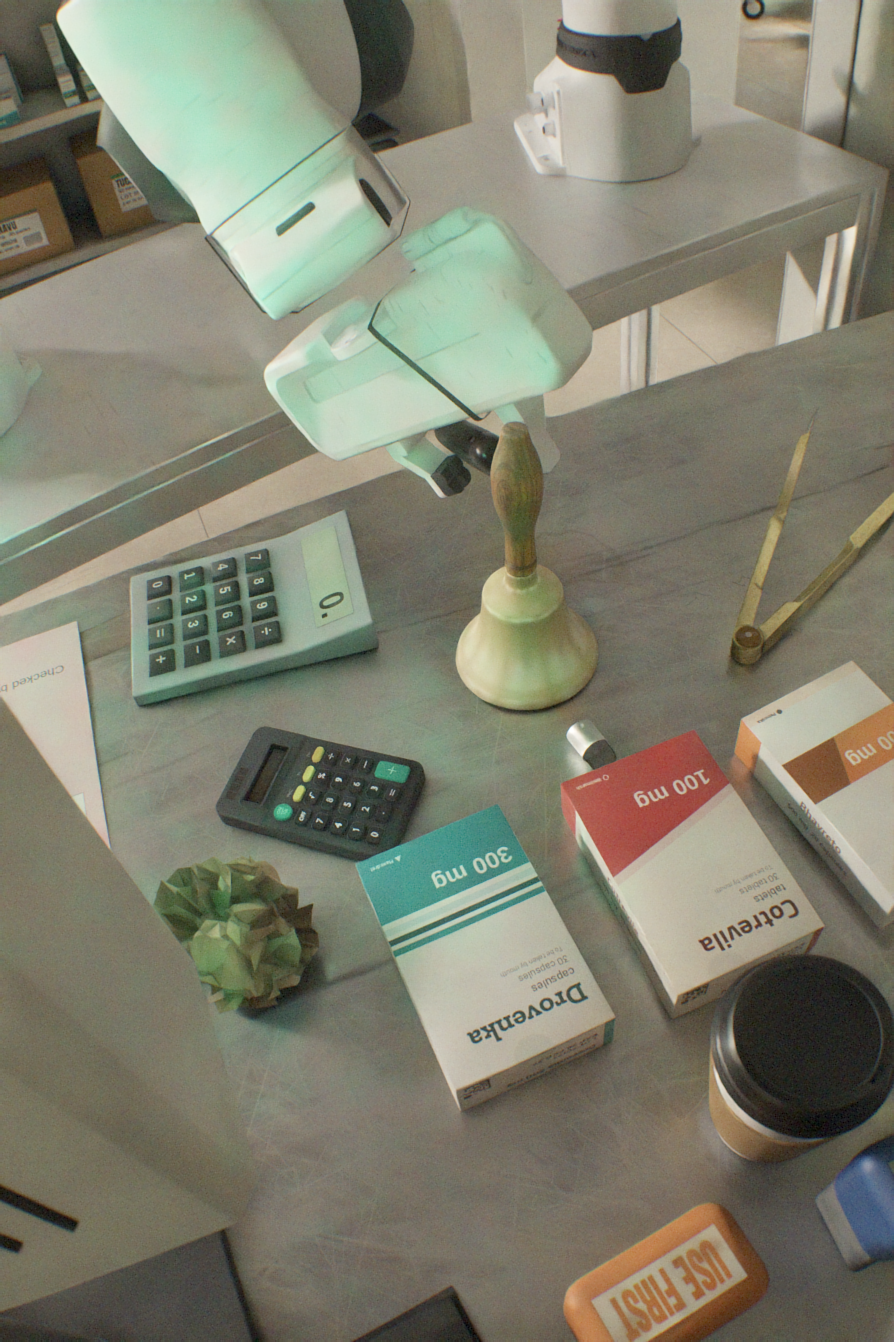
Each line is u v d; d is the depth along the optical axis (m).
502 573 0.540
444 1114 0.420
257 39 0.400
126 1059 0.155
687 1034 0.430
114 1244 0.192
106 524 0.724
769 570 0.600
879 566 0.592
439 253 0.437
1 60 2.288
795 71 3.366
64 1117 0.140
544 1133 0.410
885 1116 0.395
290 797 0.520
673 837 0.460
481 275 0.418
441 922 0.446
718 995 0.435
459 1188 0.399
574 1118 0.412
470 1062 0.404
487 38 1.783
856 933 0.449
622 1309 0.294
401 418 0.522
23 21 2.310
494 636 0.541
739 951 0.421
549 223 0.888
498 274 0.420
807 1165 0.387
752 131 0.993
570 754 0.532
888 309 1.043
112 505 0.714
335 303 0.833
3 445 0.759
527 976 0.425
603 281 0.822
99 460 0.728
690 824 0.463
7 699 0.600
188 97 0.398
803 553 0.606
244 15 0.396
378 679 0.579
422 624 0.602
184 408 0.757
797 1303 0.353
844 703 0.496
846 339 0.748
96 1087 0.146
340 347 0.484
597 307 0.841
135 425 0.751
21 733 0.171
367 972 0.466
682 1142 0.400
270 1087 0.435
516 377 0.453
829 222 0.922
